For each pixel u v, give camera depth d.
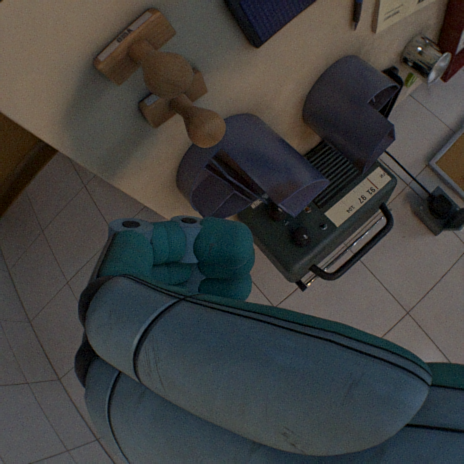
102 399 0.076
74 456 0.636
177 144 0.374
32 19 0.168
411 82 0.654
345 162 0.577
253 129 0.387
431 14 0.493
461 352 0.610
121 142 0.316
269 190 0.349
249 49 0.326
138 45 0.221
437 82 0.773
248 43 0.319
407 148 0.753
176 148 0.378
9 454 0.484
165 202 0.444
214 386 0.058
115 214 0.902
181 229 0.132
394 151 0.760
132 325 0.068
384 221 0.728
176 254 0.130
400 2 0.398
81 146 0.285
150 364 0.064
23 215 1.002
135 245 0.107
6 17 0.154
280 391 0.054
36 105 0.222
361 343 0.058
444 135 0.737
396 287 0.686
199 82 0.299
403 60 0.550
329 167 0.577
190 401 0.061
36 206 0.994
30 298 0.913
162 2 0.225
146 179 0.384
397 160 0.753
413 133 0.758
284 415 0.053
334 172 0.572
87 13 0.193
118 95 0.271
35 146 1.039
